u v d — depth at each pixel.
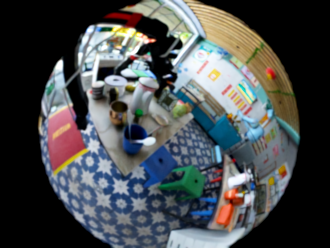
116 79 0.390
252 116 1.717
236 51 0.918
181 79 2.603
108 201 0.459
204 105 2.576
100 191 0.479
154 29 0.094
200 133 2.290
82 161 0.522
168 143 1.440
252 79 1.248
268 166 1.442
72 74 0.057
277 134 1.038
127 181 0.743
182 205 0.831
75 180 0.322
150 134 0.412
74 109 0.131
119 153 0.273
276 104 0.722
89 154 0.632
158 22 0.073
